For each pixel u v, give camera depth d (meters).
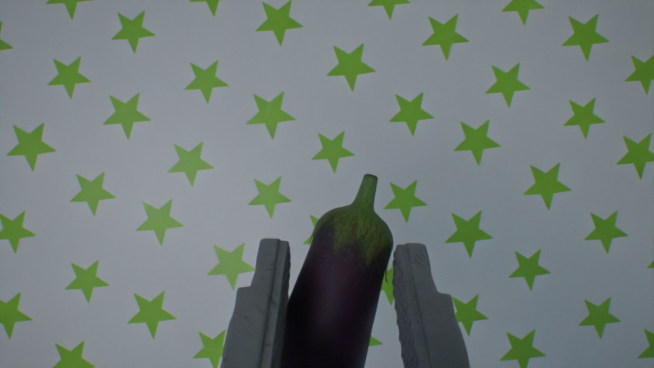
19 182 0.552
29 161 0.552
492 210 0.562
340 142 0.558
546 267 0.564
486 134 0.561
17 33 0.550
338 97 0.558
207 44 0.554
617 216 0.565
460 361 0.163
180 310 0.556
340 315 0.204
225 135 0.556
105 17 0.552
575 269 0.564
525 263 0.563
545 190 0.563
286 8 0.556
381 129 0.559
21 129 0.551
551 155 0.563
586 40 0.562
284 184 0.557
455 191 0.561
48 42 0.551
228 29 0.555
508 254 0.563
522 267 0.563
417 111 0.559
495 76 0.561
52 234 0.553
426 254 0.212
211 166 0.556
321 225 0.219
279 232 0.558
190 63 0.554
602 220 0.564
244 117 0.556
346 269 0.209
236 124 0.556
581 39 0.562
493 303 0.563
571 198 0.563
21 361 0.554
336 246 0.210
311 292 0.209
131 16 0.553
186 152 0.555
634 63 0.563
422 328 0.175
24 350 0.554
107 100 0.553
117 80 0.553
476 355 0.563
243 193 0.557
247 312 0.179
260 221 0.557
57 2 0.551
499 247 0.562
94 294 0.554
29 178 0.552
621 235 0.565
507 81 0.561
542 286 0.564
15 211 0.552
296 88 0.557
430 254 0.561
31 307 0.553
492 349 0.563
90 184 0.553
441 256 0.561
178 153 0.555
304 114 0.557
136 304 0.555
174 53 0.554
